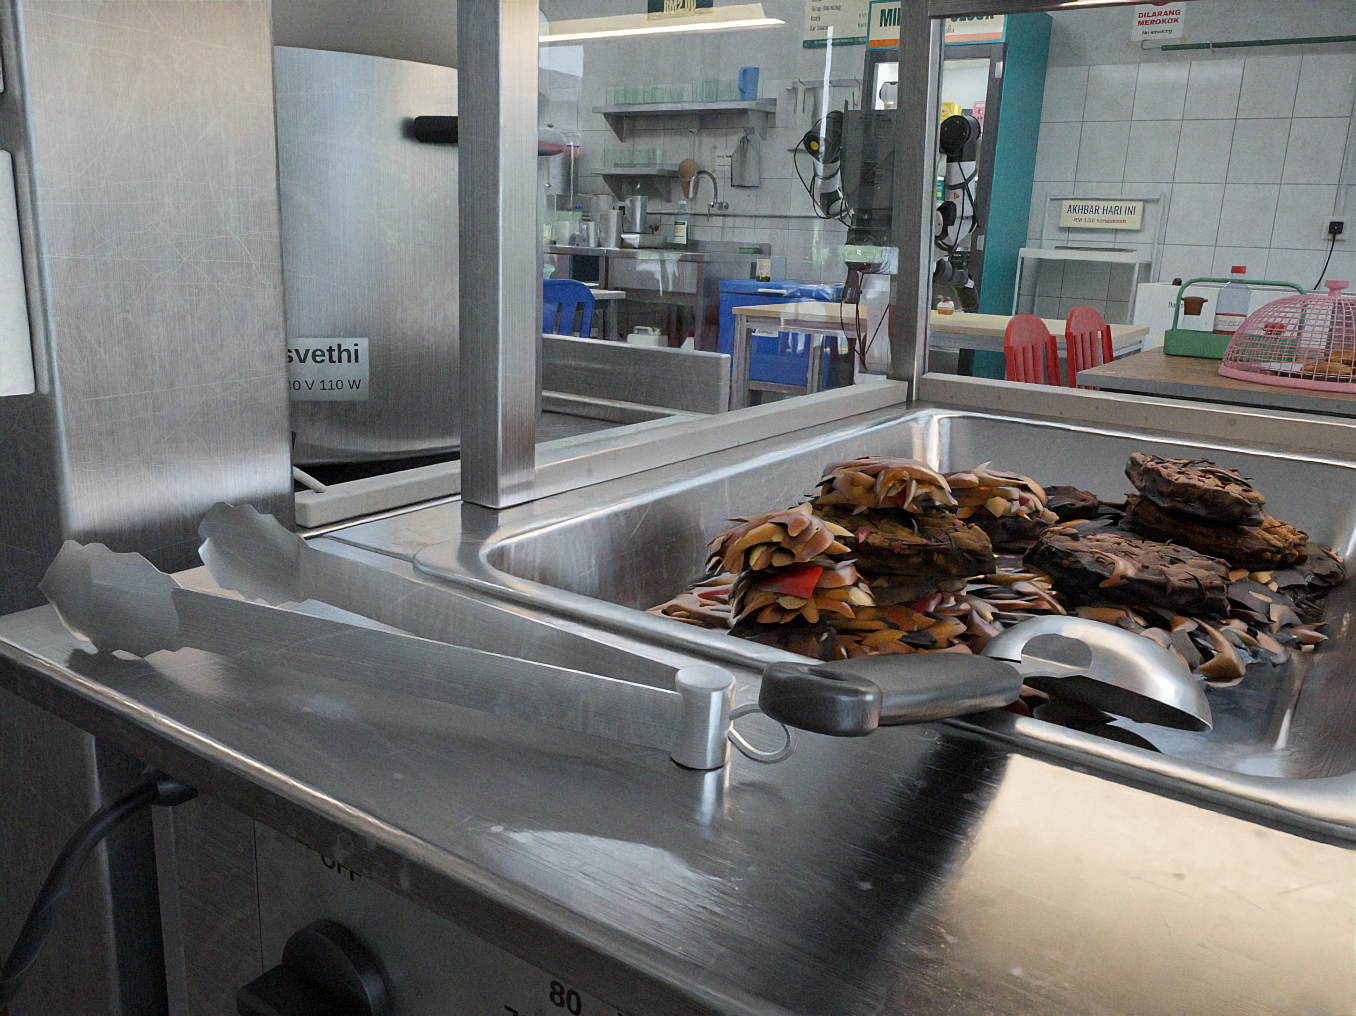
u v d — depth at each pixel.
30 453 0.395
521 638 0.296
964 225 3.455
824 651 0.432
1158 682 0.348
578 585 0.469
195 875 0.383
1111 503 0.724
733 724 0.282
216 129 0.412
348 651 0.282
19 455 0.400
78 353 0.384
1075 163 4.792
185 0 0.394
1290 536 0.624
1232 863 0.228
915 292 0.849
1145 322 4.172
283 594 0.350
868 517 0.538
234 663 0.307
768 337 5.115
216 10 0.404
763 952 0.193
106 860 0.427
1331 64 4.209
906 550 0.488
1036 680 0.437
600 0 6.010
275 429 0.457
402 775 0.249
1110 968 0.193
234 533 0.360
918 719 0.227
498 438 0.476
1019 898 0.212
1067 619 0.370
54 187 0.368
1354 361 2.009
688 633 0.337
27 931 0.344
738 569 0.432
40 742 0.433
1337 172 4.261
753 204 5.712
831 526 0.447
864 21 5.197
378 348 0.702
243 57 0.417
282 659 0.290
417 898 0.224
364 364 0.698
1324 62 4.220
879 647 0.455
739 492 0.579
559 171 5.976
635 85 5.983
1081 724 0.433
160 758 0.273
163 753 0.271
